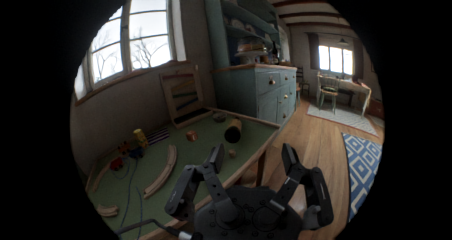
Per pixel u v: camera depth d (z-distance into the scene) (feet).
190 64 2.492
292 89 4.774
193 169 0.334
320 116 5.160
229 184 0.912
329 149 2.870
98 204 0.386
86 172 0.837
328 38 5.101
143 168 1.111
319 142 3.364
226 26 2.146
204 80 2.942
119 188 0.741
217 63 2.806
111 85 1.238
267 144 1.337
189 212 0.215
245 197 0.231
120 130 1.633
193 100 2.428
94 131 1.110
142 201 0.677
